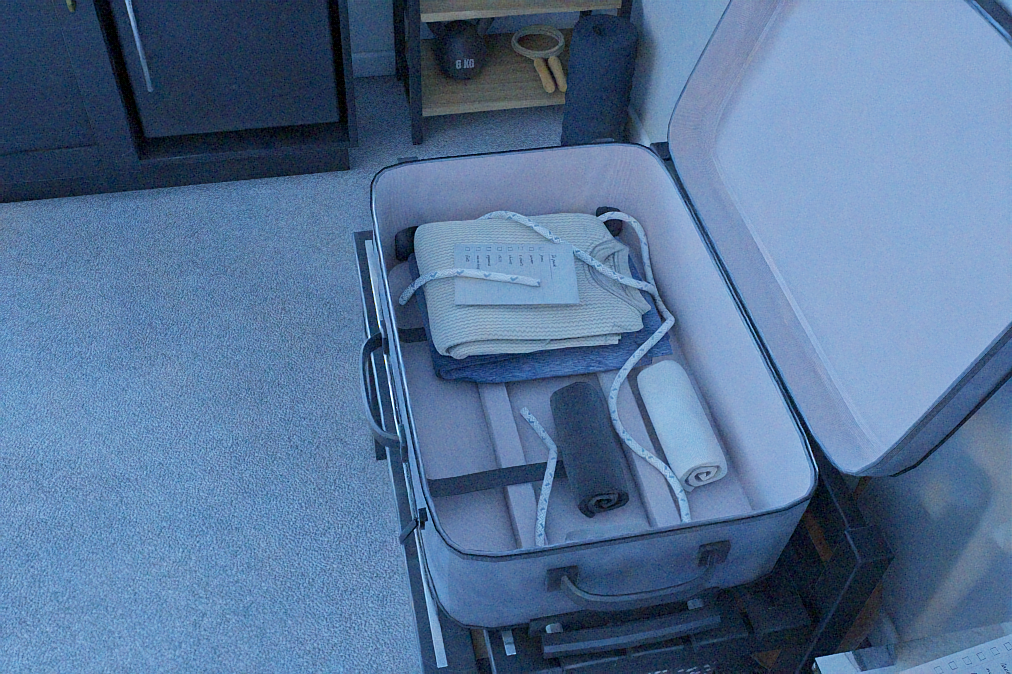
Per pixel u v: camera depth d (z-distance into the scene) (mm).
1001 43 909
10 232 2146
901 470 954
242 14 1976
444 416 1212
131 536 1660
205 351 1939
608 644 1003
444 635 1027
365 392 1134
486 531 1106
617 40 2133
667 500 1116
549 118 2498
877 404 1008
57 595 1584
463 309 1193
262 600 1591
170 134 2139
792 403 1115
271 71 2078
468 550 908
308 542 1664
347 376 1909
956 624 1370
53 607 1570
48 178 2121
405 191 1313
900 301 992
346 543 1665
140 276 2070
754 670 1541
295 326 1992
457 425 1204
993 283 893
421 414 1213
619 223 1406
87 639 1536
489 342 1178
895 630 1527
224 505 1706
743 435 1151
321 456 1782
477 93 2385
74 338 1949
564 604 998
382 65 2578
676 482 1125
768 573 1064
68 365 1903
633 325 1217
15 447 1771
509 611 988
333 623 1569
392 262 1378
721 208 1252
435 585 1030
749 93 1257
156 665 1512
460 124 2467
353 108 2167
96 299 2022
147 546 1648
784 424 1043
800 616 1056
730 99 1294
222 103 2109
